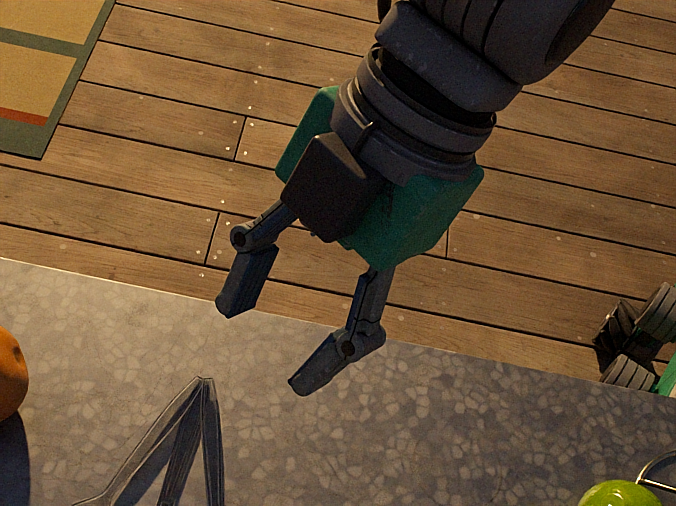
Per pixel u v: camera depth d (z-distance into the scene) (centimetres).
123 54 205.1
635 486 54.9
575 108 217.8
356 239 37.2
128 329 62.5
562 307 179.8
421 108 33.7
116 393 59.4
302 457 58.7
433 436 61.1
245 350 62.9
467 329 173.0
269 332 64.1
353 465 58.9
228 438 58.7
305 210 35.9
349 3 229.3
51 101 192.1
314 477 58.0
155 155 188.0
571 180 202.4
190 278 170.4
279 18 221.4
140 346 61.8
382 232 36.4
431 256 183.6
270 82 206.9
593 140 211.7
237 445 58.5
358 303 39.8
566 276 184.9
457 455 60.5
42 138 185.3
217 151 191.2
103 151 186.4
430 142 34.4
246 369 62.0
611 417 64.1
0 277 63.5
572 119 215.1
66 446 56.7
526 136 209.0
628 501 53.7
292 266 175.8
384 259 36.7
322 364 41.9
